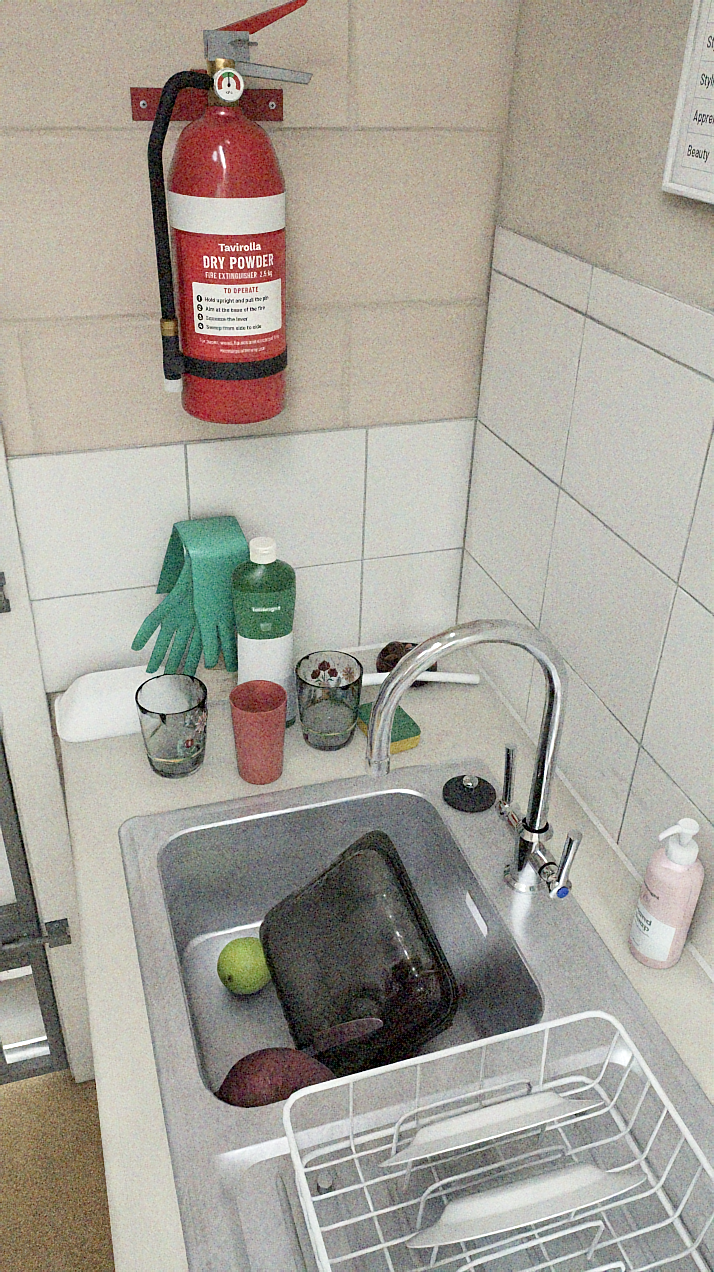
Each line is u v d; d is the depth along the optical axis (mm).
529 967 1023
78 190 1098
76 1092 1837
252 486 1339
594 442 1100
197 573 1266
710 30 822
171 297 1084
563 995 993
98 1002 974
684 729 1011
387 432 1360
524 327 1218
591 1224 725
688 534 961
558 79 1080
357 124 1151
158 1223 797
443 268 1271
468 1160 852
